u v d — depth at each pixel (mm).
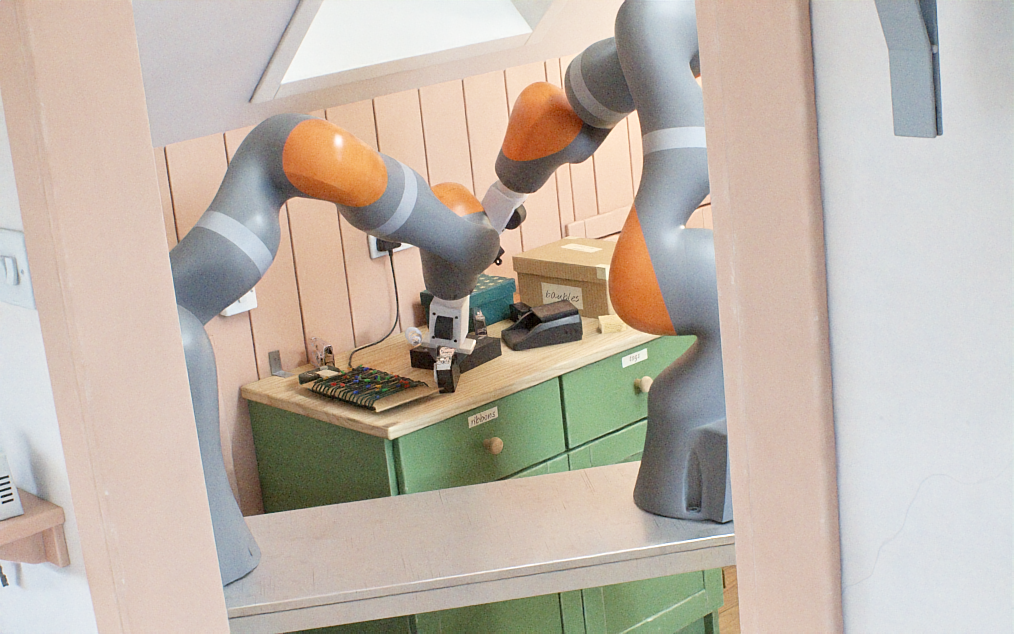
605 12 3852
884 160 1043
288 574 2727
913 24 900
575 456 3452
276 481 3450
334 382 3298
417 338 3639
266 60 3204
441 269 3143
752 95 1086
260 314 3453
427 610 2670
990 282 1009
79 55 1809
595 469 3043
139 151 1875
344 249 3576
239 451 3461
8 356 2028
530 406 3348
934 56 913
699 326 2742
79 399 1886
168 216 3277
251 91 3268
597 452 3493
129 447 1916
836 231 1084
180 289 2724
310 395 3330
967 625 1086
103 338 1875
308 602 2637
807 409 1120
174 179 3275
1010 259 995
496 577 2670
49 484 2036
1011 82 963
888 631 1137
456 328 3237
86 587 2035
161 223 1906
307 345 3543
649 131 2786
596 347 3447
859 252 1075
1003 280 1002
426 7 3599
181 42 2989
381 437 3123
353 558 2765
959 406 1048
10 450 2095
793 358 1118
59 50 1792
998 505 1045
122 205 1870
